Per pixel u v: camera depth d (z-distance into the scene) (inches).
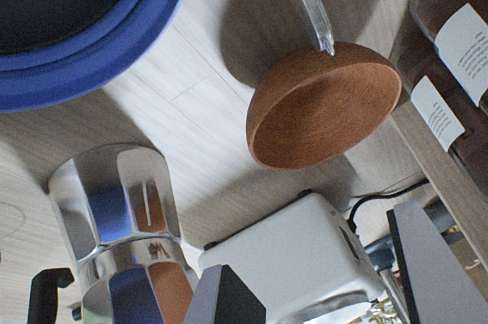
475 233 15.45
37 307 11.15
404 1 14.10
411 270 3.76
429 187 29.17
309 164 15.88
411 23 15.09
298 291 20.88
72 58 10.88
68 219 14.12
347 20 13.88
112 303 12.41
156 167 15.18
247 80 14.50
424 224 4.03
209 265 23.01
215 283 4.83
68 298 23.32
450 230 32.56
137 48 10.46
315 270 20.87
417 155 16.99
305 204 22.01
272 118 15.37
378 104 15.07
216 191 19.68
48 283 11.61
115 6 10.41
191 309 4.73
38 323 10.87
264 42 13.39
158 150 15.84
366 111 15.47
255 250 22.29
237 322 4.75
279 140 15.67
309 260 21.11
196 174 17.99
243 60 13.70
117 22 10.45
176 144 15.92
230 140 16.90
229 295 4.80
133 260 13.15
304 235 21.57
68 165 14.39
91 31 10.60
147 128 14.68
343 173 22.80
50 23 10.31
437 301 3.45
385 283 35.93
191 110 14.72
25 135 13.03
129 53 10.57
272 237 22.16
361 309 23.11
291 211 22.18
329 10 13.27
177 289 12.97
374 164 23.24
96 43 10.84
